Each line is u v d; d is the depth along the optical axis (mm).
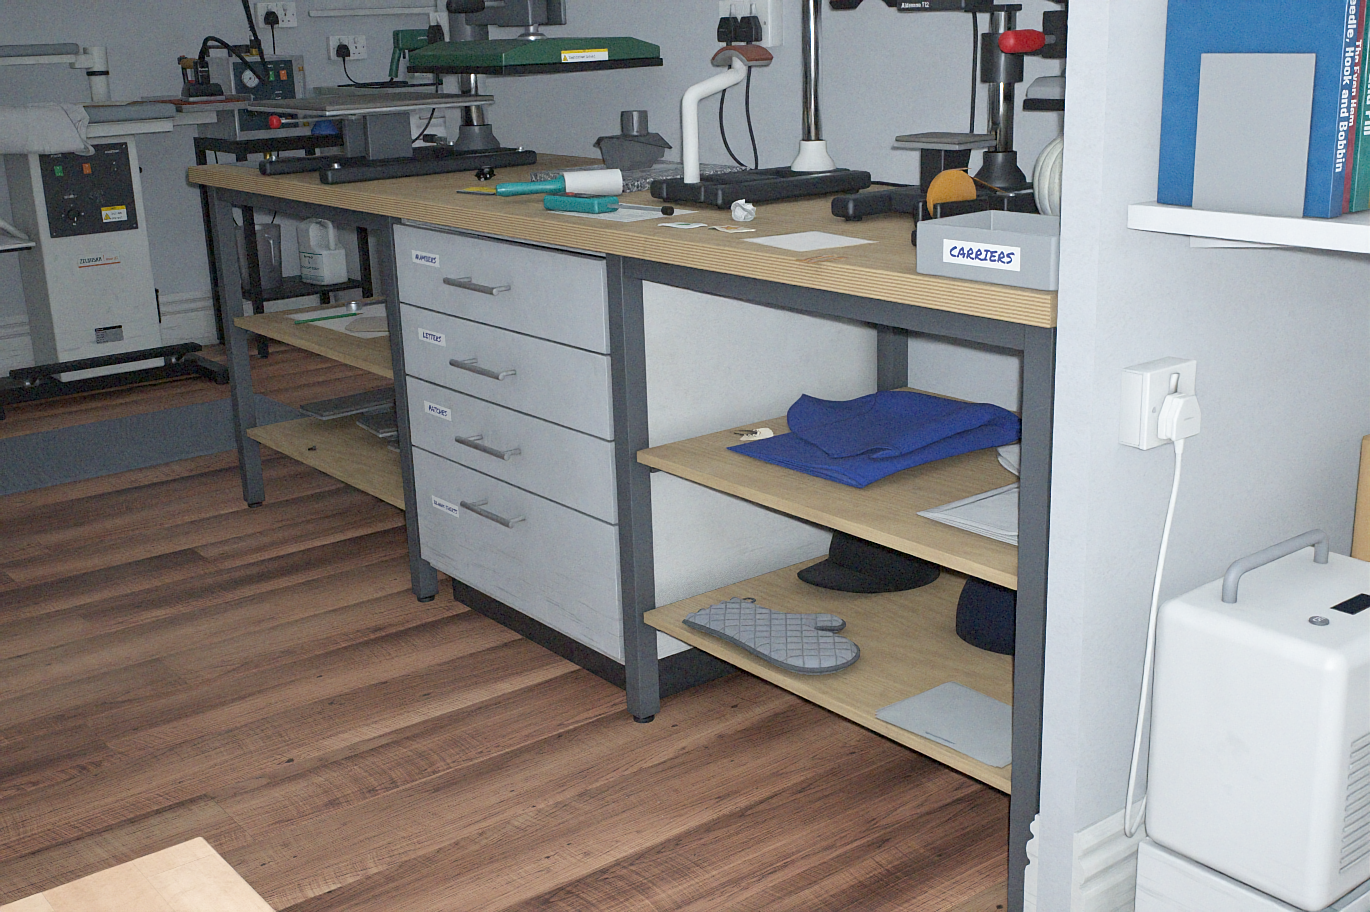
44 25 5161
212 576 3300
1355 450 2015
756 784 2338
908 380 2813
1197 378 1757
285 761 2461
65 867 2170
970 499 2112
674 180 2553
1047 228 1833
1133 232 1628
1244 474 1860
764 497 2182
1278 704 1571
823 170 2633
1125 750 1821
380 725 2576
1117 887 1835
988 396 2668
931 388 2771
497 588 2839
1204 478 1808
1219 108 1503
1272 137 1465
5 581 3311
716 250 2092
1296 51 1434
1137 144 1603
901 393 2542
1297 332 1869
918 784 2322
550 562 2669
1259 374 1835
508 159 3272
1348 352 1953
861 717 2110
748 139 3029
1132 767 1702
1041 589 1793
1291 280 1837
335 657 2858
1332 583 1698
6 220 5211
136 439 4406
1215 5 1489
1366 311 1960
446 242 2733
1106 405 1661
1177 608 1655
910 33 2644
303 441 3572
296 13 5686
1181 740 1677
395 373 2993
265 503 3792
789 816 2243
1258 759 1604
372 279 5685
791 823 2223
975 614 2305
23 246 4645
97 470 4107
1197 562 1835
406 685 2727
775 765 2395
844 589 2508
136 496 3883
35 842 2239
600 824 2238
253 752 2495
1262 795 1609
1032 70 2457
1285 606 1639
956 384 2721
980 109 2556
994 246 1727
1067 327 1650
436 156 3470
